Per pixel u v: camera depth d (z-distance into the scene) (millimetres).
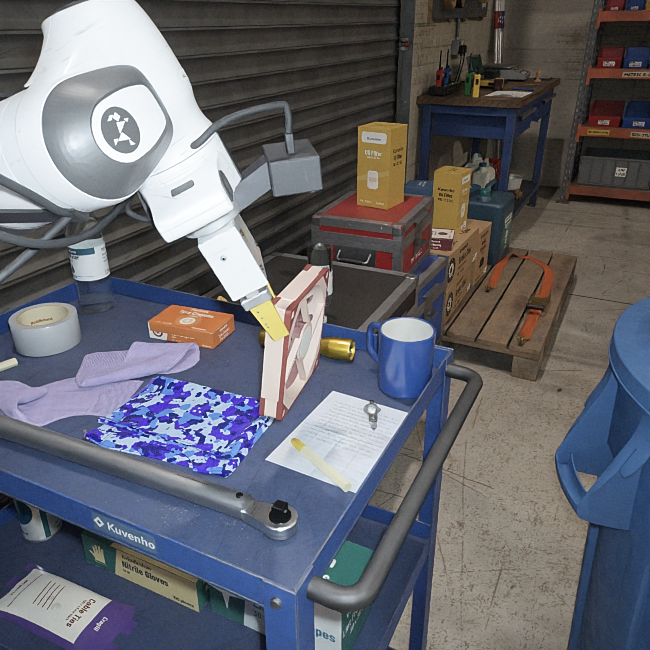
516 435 2208
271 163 545
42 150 420
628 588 1039
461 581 1643
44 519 1115
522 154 5398
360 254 2080
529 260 3377
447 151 4422
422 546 1110
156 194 524
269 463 764
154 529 668
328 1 2647
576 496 1055
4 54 1408
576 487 1064
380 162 2100
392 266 2051
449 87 3666
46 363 989
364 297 1779
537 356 2478
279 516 647
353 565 922
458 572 1669
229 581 591
